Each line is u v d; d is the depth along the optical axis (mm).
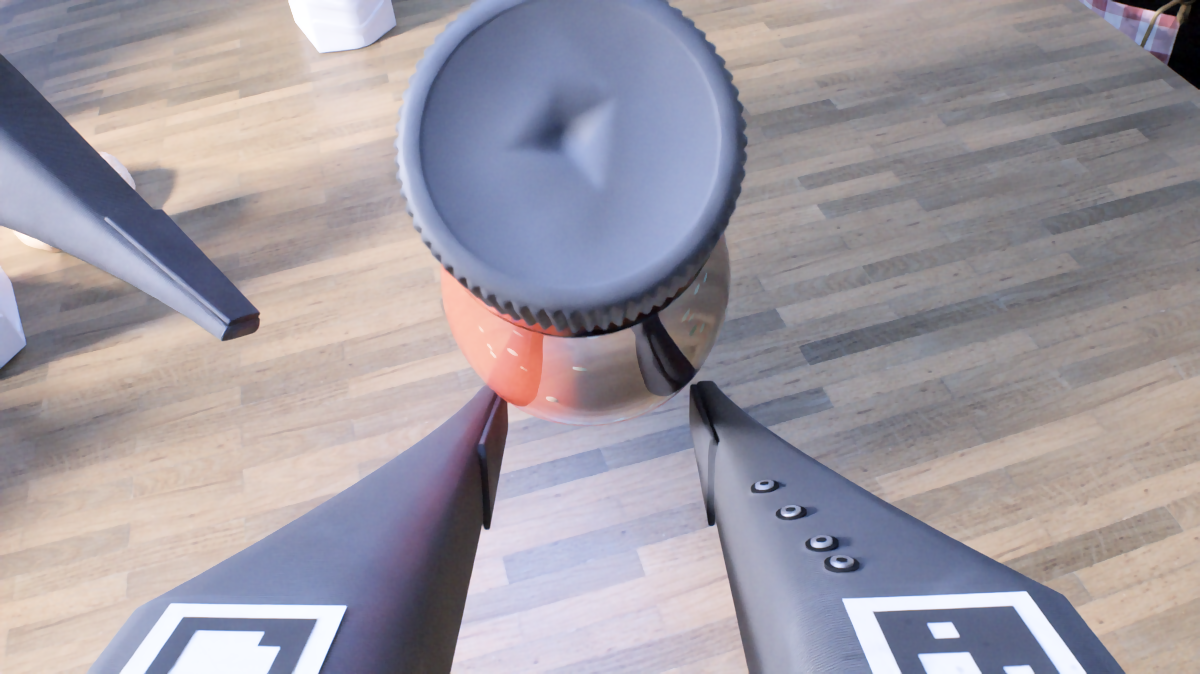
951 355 461
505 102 64
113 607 402
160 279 165
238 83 707
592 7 64
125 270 166
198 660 81
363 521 110
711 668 363
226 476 448
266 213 589
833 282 503
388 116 653
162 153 650
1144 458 409
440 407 467
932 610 85
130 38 781
